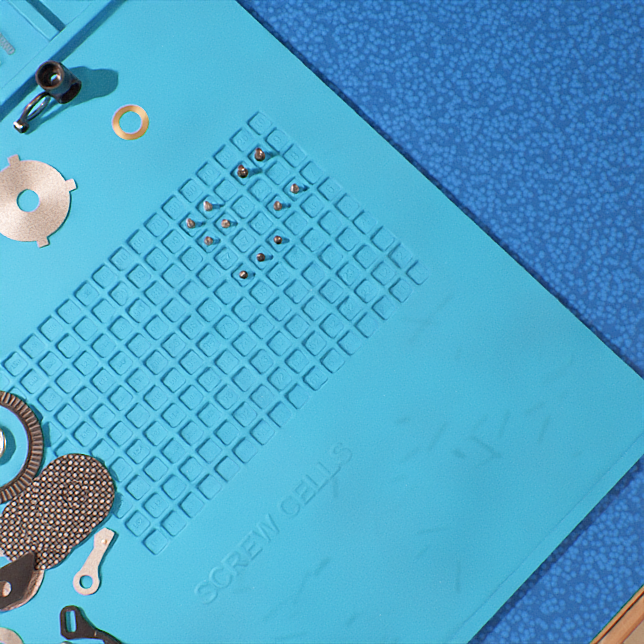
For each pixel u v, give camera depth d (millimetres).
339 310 486
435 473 474
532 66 503
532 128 499
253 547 470
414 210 490
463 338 482
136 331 483
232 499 473
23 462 476
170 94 498
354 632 465
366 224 491
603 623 469
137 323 484
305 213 490
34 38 502
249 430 477
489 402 478
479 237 488
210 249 490
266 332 485
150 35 502
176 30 502
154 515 474
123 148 495
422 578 468
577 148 497
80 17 497
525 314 483
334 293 487
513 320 483
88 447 477
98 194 492
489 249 487
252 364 483
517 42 504
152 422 479
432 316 483
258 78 499
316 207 492
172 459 477
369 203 490
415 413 477
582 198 494
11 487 473
